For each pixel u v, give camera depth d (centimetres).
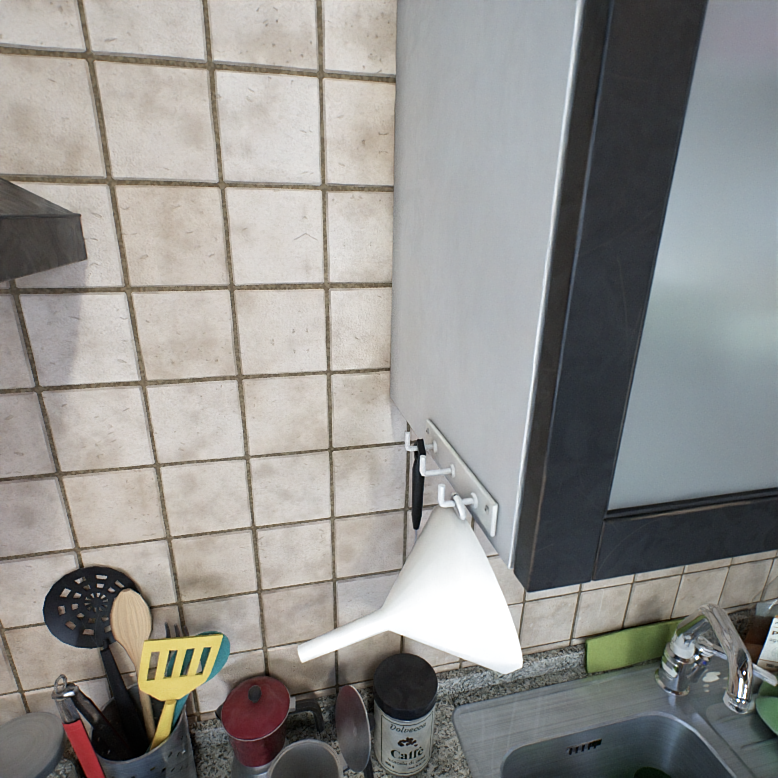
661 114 21.8
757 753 73.3
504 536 32.2
